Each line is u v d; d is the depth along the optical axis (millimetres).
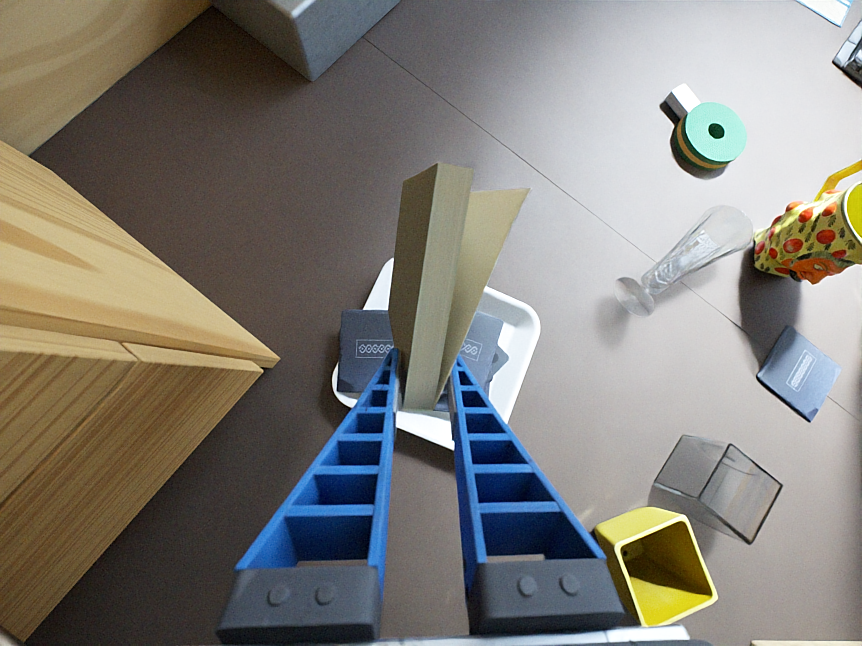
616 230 530
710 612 454
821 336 534
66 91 458
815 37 631
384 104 529
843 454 506
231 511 423
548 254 514
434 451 455
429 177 157
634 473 474
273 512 427
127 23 464
